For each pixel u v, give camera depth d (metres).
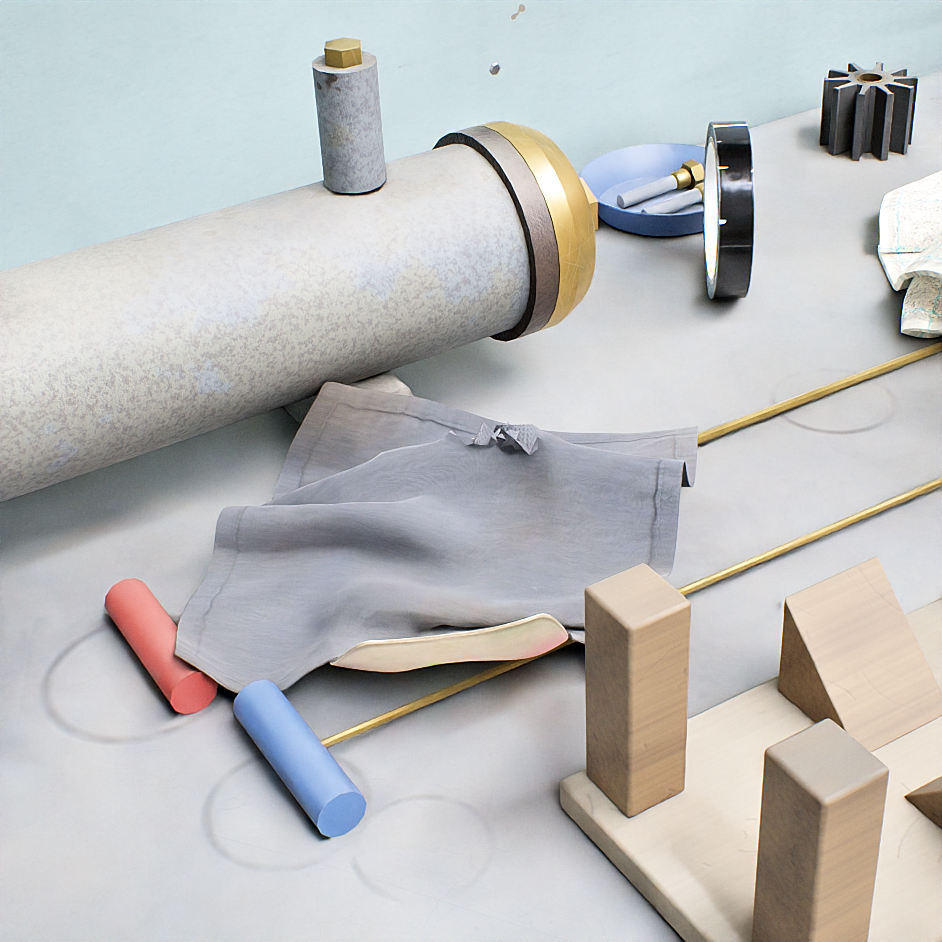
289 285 0.795
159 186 1.007
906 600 0.765
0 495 0.766
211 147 1.013
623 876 0.635
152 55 0.966
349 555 0.783
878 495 0.836
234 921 0.625
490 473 0.787
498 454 0.785
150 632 0.738
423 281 0.827
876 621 0.679
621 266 1.058
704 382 0.935
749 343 0.969
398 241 0.820
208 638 0.746
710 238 1.037
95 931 0.624
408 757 0.694
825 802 0.513
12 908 0.636
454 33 1.067
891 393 0.916
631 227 1.089
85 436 0.764
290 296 0.795
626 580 0.608
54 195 0.974
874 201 1.120
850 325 0.981
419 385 0.946
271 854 0.653
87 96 0.957
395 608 0.745
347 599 0.754
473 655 0.682
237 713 0.703
